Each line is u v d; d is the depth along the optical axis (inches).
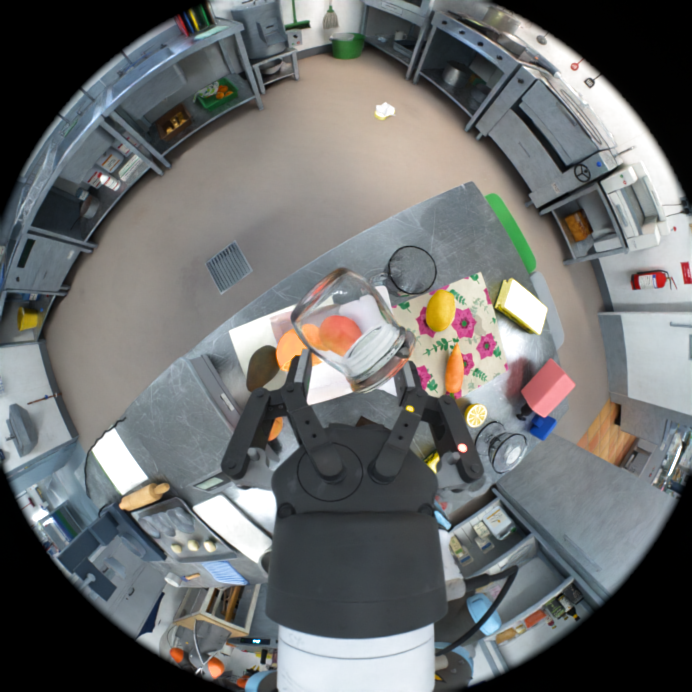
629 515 13.77
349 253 18.62
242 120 47.92
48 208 22.63
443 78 42.08
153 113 35.32
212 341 18.48
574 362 59.81
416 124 51.09
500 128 40.51
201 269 51.36
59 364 48.53
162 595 32.85
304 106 48.76
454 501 21.08
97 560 21.64
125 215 47.65
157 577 35.01
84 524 53.71
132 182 40.52
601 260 52.15
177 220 49.67
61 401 48.30
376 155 51.54
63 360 48.71
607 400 63.56
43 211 20.55
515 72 20.86
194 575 20.17
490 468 21.02
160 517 19.23
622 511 16.31
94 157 23.02
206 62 28.76
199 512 19.12
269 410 5.38
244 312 18.48
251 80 34.45
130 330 50.92
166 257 50.31
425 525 2.58
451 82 41.78
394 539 2.26
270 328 18.68
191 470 14.82
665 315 25.57
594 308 59.21
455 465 4.29
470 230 19.02
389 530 2.35
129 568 28.33
